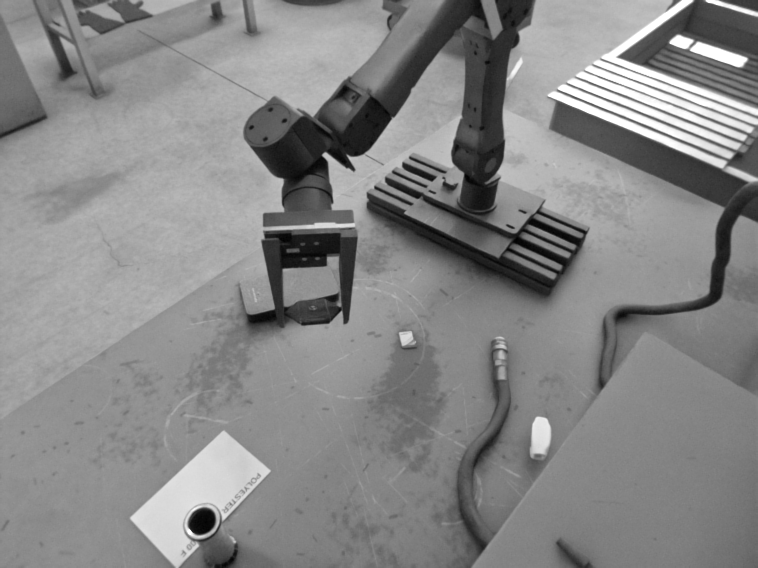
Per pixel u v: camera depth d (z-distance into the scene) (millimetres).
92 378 798
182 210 2383
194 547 644
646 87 1337
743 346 852
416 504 683
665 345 534
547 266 909
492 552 405
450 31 655
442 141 1215
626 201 1085
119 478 699
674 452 460
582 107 1268
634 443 465
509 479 706
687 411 486
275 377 804
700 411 486
